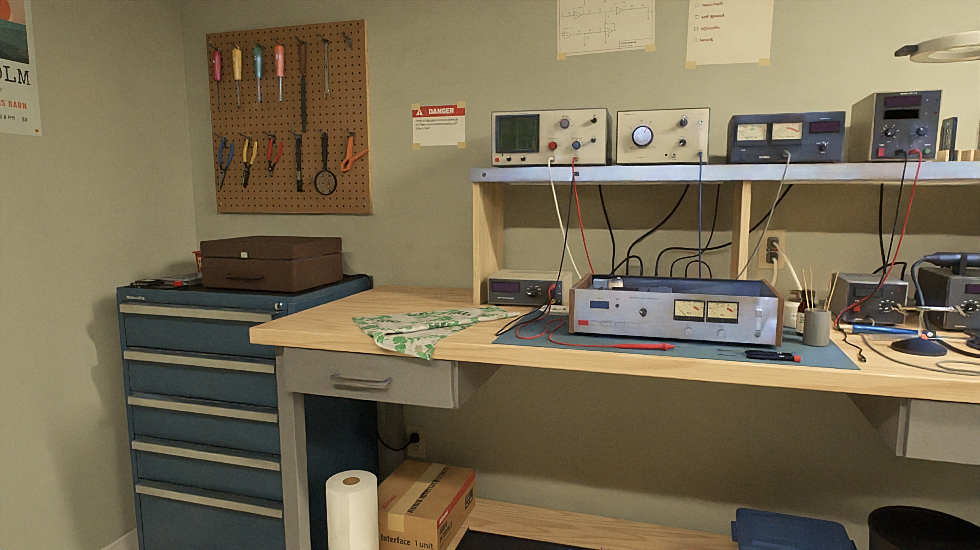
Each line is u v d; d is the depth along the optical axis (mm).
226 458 1754
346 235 2109
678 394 1852
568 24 1801
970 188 1567
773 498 1811
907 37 1564
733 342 1268
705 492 1867
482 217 1689
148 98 2066
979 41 1141
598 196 1843
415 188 2011
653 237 1812
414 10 1932
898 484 1708
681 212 1780
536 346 1243
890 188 1619
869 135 1380
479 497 2094
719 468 1845
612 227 1843
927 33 1550
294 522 1525
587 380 1928
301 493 1525
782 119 1411
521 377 1991
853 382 1068
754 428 1801
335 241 1945
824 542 1536
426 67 1946
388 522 1713
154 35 2079
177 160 2194
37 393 1743
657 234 1808
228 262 1813
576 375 1937
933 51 1214
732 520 1855
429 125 1967
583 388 1936
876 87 1598
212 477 1822
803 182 1425
